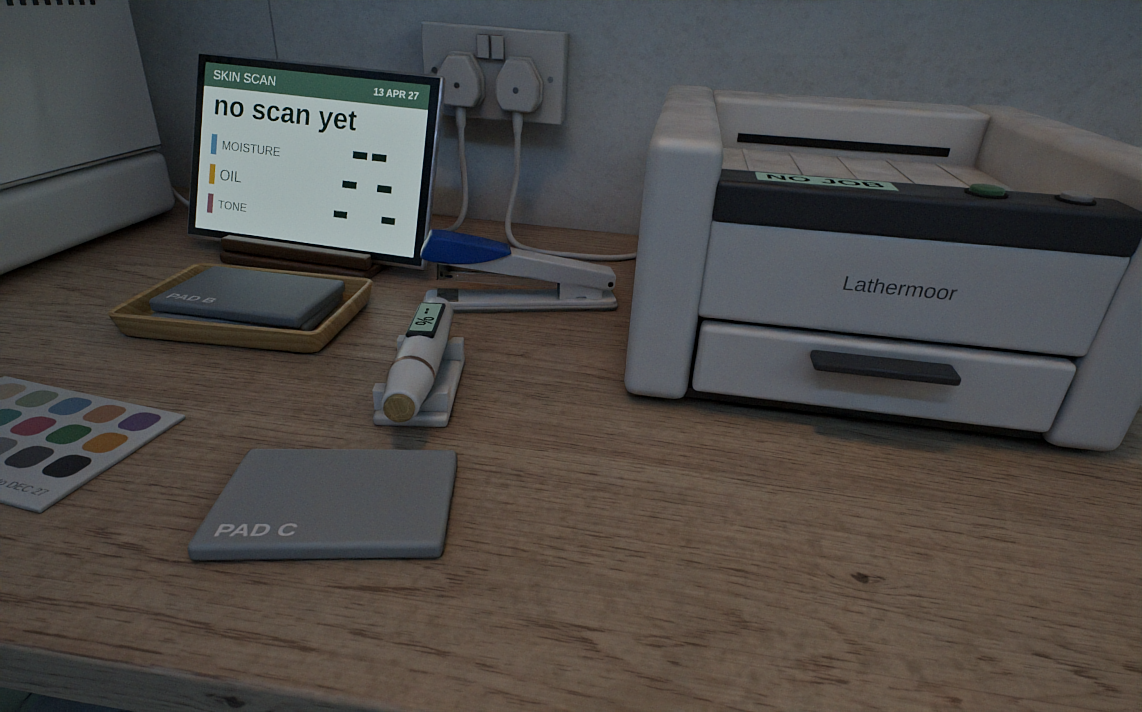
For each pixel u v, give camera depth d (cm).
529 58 68.3
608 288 58.4
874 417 44.2
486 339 52.5
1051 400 40.8
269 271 56.9
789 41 68.4
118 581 29.6
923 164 57.1
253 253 62.4
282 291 51.9
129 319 47.9
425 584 30.4
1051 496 39.1
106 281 57.7
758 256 39.6
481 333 53.3
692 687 26.6
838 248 38.8
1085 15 64.3
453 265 55.1
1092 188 41.1
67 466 35.7
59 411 40.1
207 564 30.8
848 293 39.9
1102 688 27.9
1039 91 67.5
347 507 33.1
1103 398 40.5
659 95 72.2
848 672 27.7
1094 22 64.4
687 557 32.9
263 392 43.8
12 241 55.6
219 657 26.6
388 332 52.5
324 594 29.6
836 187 37.8
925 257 38.4
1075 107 67.8
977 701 27.0
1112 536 36.3
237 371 45.9
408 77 59.8
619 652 27.8
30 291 55.0
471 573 31.1
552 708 25.5
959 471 40.7
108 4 62.1
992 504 38.1
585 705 25.7
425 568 31.2
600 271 57.7
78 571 30.0
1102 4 63.7
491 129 76.2
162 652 26.7
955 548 34.7
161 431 39.1
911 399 42.0
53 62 57.4
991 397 41.2
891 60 68.0
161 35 76.7
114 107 64.0
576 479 37.7
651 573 31.8
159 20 76.0
